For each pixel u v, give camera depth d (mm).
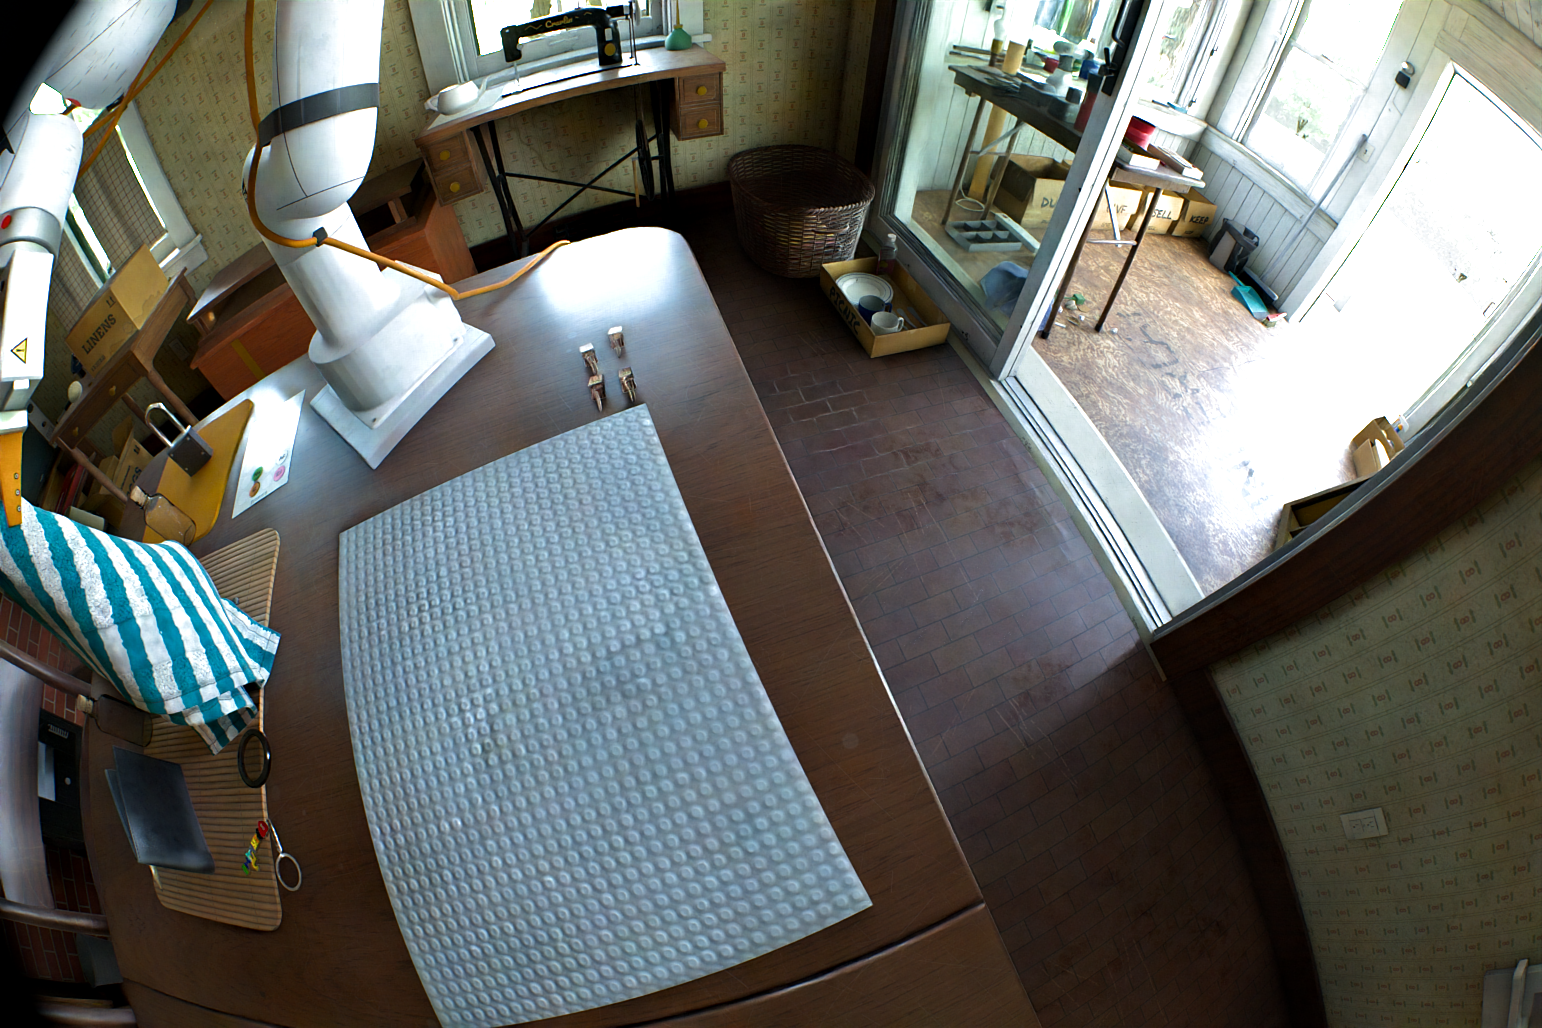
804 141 1767
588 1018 207
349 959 184
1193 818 952
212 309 844
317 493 353
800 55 1418
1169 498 1393
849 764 301
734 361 449
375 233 1038
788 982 235
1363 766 588
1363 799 580
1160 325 1846
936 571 1217
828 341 1558
